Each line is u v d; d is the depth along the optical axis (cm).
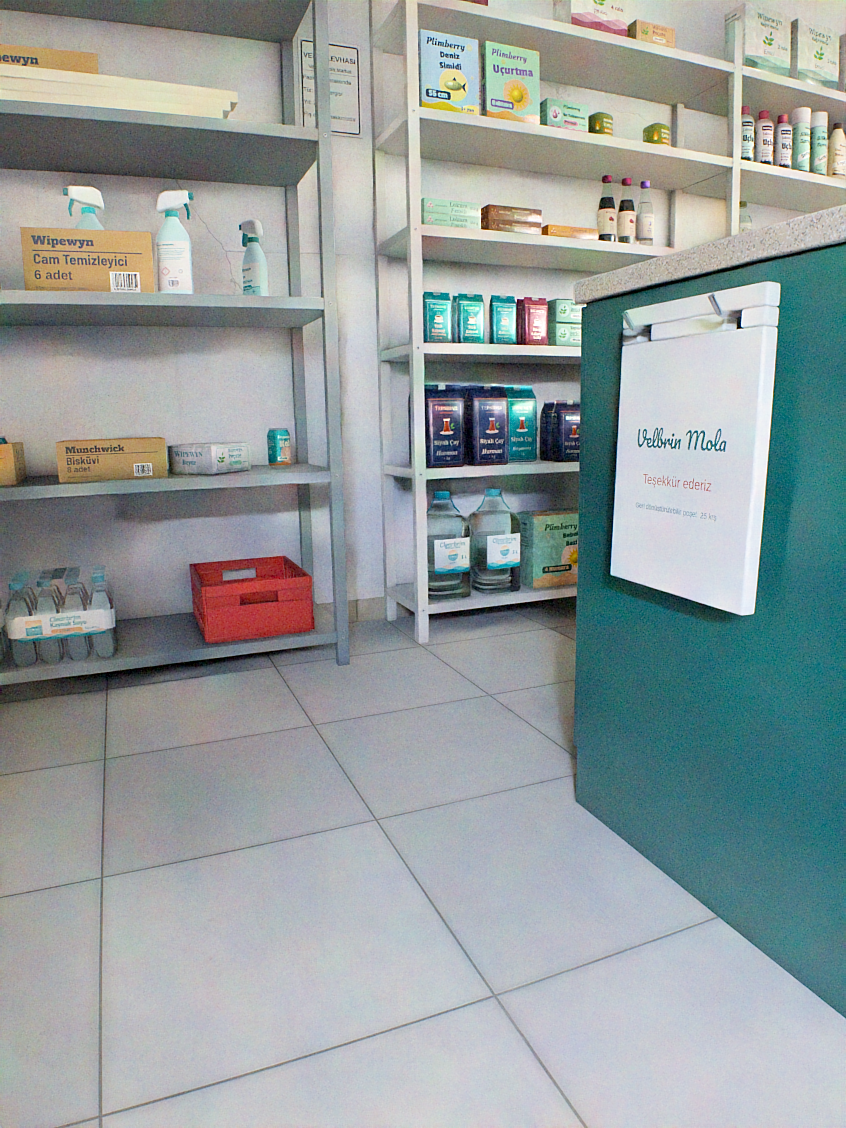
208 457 192.8
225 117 181.2
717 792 99.6
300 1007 86.8
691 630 102.0
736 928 97.9
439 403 222.1
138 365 216.2
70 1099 73.6
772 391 82.3
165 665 213.5
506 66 211.8
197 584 205.4
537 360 250.4
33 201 198.5
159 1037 82.1
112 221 206.9
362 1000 87.9
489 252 233.3
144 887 110.3
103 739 163.4
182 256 183.6
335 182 228.5
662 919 101.2
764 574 89.1
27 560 213.5
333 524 203.2
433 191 240.7
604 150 230.7
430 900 106.9
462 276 249.4
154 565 227.5
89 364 211.1
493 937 98.7
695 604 100.8
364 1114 72.4
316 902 106.8
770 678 89.5
